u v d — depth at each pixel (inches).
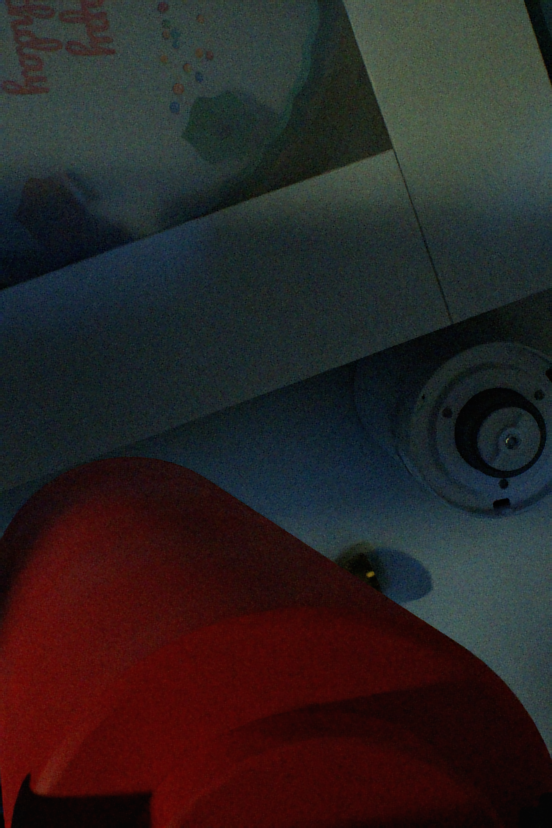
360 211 18.51
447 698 5.39
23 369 18.24
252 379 18.71
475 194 18.69
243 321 18.55
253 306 18.53
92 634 5.98
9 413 18.32
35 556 8.70
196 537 7.04
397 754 4.92
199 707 5.20
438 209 18.65
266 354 18.67
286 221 18.39
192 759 5.10
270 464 24.18
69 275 18.11
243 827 4.83
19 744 5.88
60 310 18.18
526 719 5.51
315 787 4.87
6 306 18.06
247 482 24.18
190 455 23.95
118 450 23.75
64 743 5.16
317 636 5.28
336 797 4.89
